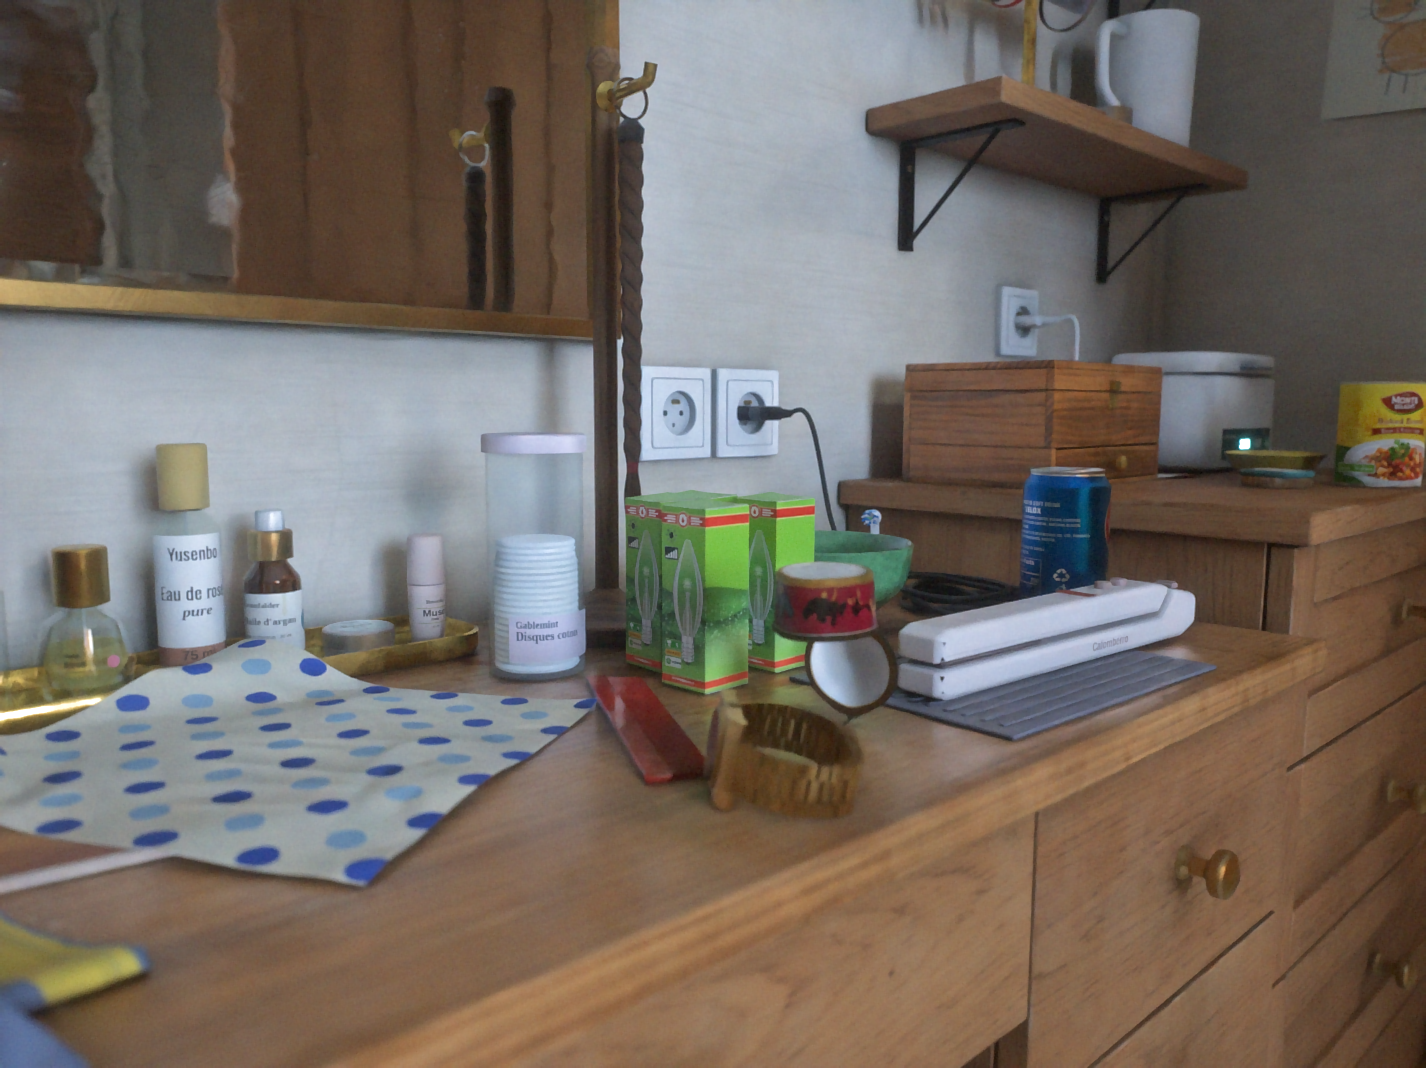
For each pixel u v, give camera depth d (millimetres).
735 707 458
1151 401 1132
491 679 657
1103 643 700
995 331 1300
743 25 976
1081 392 1017
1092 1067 619
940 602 874
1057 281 1389
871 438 1155
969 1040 519
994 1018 534
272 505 721
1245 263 1488
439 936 340
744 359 1013
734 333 1001
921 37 1153
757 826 430
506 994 308
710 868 391
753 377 1010
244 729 535
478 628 733
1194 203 1532
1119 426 1082
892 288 1157
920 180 1174
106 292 614
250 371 704
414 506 793
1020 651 646
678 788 472
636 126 737
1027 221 1328
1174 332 1566
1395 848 1088
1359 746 971
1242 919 761
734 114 977
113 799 441
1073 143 1144
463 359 810
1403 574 1046
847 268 1103
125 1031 288
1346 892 983
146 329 659
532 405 856
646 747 515
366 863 385
